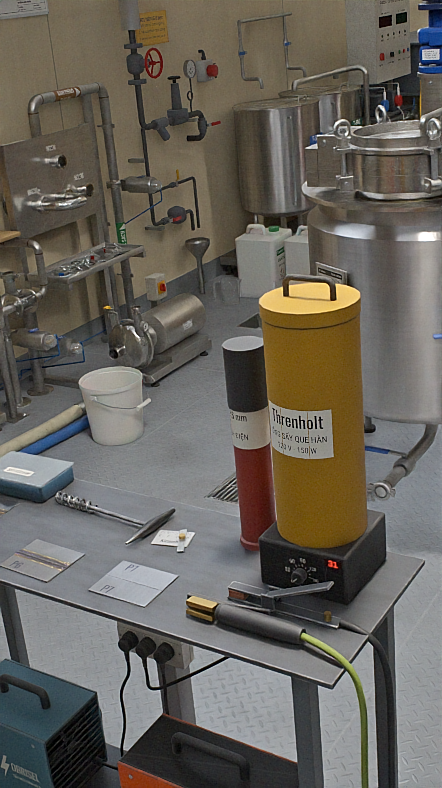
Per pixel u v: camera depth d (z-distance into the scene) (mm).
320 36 7108
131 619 1608
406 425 4059
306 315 1437
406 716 2490
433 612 2878
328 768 2352
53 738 1967
